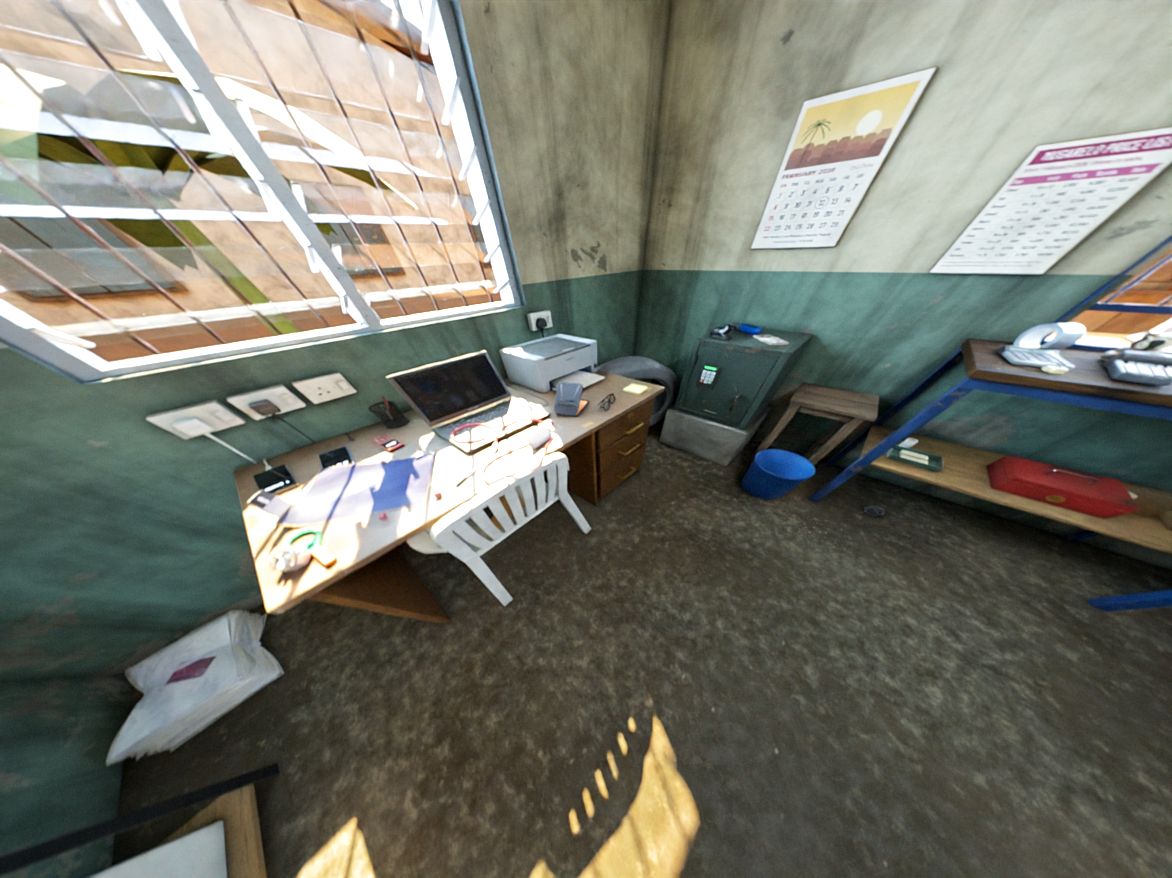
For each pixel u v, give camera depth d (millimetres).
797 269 1183
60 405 567
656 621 1005
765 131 992
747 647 931
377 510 638
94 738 760
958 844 618
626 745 758
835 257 1091
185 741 793
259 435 811
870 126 853
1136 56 611
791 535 1278
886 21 746
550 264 1161
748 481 1460
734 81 961
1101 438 987
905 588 1070
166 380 642
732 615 1013
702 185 1190
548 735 778
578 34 813
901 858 607
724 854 618
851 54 804
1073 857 601
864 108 839
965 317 994
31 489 597
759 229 1162
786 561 1176
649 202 1346
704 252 1348
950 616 986
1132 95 636
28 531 624
